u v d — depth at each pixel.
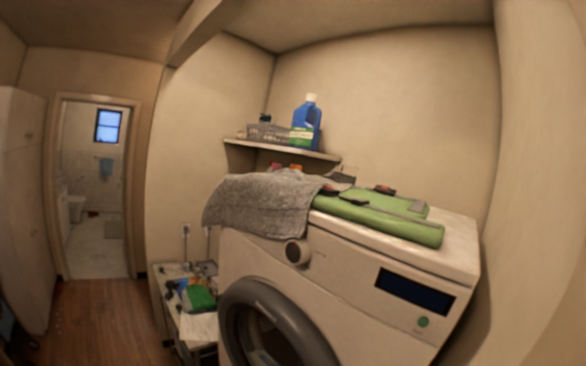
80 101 1.345
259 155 1.635
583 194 0.054
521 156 0.255
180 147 1.241
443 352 0.336
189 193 1.342
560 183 0.094
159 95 1.068
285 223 0.402
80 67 1.219
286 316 0.353
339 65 1.149
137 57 1.631
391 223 0.296
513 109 0.345
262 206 0.454
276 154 1.496
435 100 0.784
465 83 0.679
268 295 0.399
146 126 1.925
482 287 0.305
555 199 0.101
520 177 0.247
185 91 1.176
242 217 0.507
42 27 0.542
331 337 0.324
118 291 1.695
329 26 1.044
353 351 0.289
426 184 0.816
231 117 1.445
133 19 0.924
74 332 0.871
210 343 0.752
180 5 0.869
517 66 0.261
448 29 0.696
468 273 0.192
